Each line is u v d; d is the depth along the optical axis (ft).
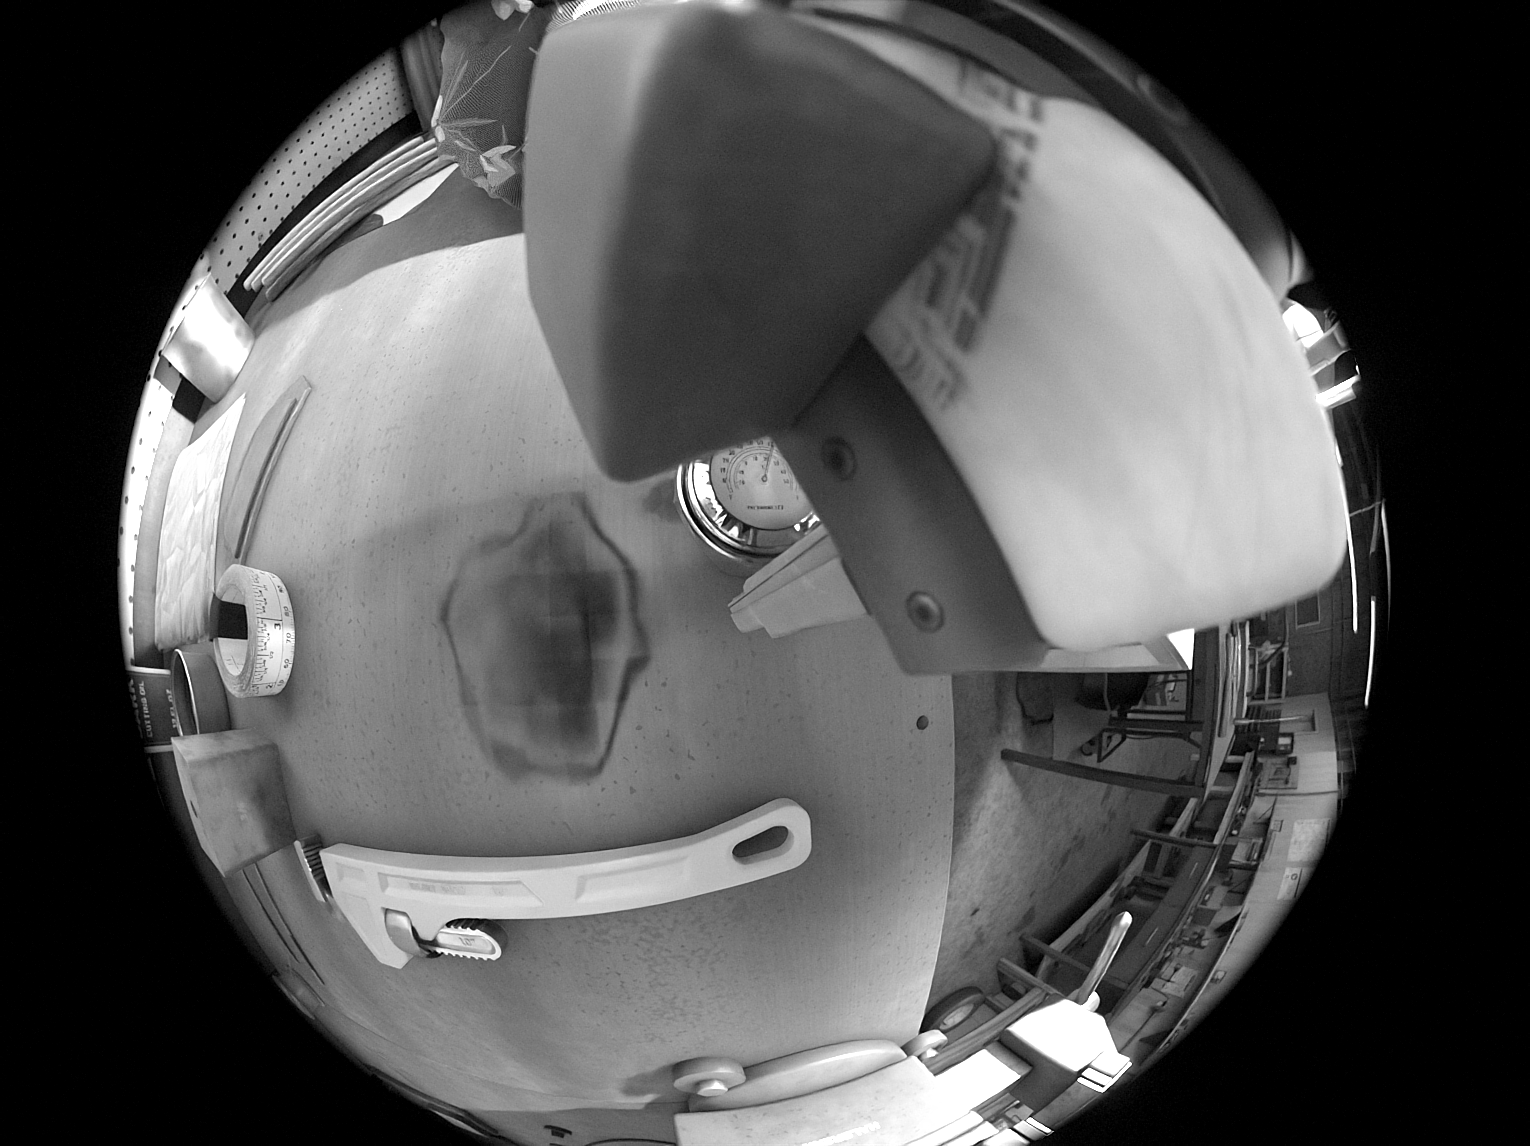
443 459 0.414
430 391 0.419
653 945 0.363
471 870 0.286
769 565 0.282
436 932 0.225
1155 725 2.951
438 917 0.237
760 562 0.363
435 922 0.232
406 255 0.425
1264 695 6.423
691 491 0.351
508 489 0.433
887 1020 0.392
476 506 0.419
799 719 0.474
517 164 0.332
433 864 0.280
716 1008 0.350
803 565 0.235
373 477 0.378
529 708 0.396
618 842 0.390
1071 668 1.675
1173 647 0.920
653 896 0.335
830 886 0.438
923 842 0.483
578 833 0.380
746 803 0.438
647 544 0.467
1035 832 4.088
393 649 0.357
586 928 0.347
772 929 0.406
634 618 0.446
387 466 0.387
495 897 0.285
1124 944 2.628
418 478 0.400
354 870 0.216
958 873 3.681
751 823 0.388
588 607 0.435
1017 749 4.188
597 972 0.329
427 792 0.333
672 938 0.372
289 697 0.273
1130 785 2.171
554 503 0.446
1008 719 4.213
